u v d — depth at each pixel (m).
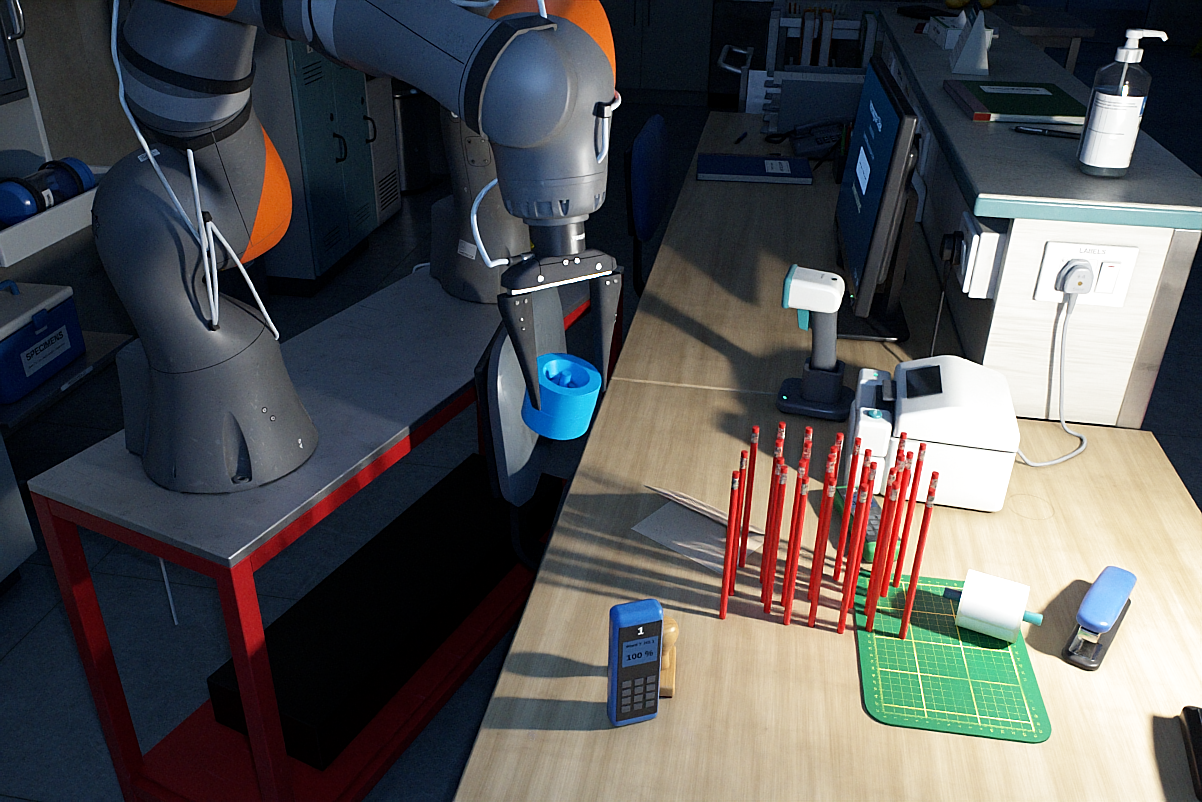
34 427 2.918
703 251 2.139
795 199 2.475
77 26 2.976
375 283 3.930
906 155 1.443
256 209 1.246
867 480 1.042
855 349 1.716
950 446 1.255
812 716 0.978
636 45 6.656
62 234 2.161
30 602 2.236
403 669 1.803
